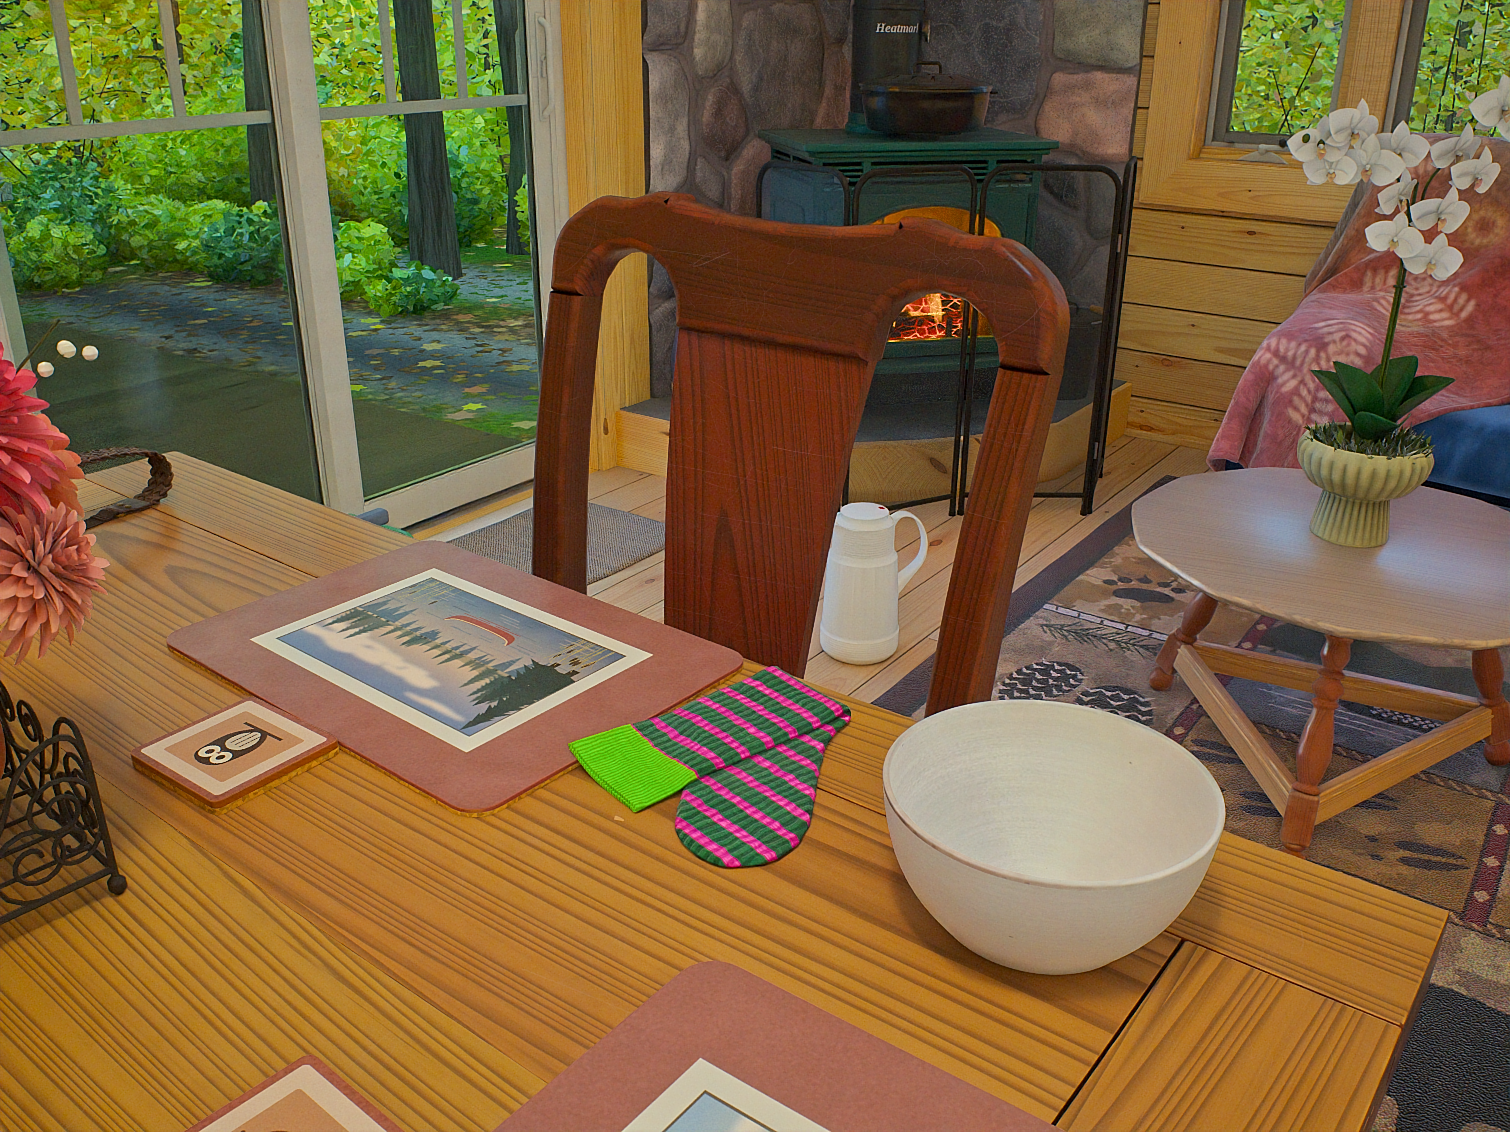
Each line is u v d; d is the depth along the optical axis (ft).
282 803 2.207
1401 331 8.988
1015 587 9.153
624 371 11.359
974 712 2.063
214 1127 1.514
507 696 2.528
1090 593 8.977
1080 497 10.429
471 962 1.838
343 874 2.025
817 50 12.466
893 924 1.922
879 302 2.737
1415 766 6.383
